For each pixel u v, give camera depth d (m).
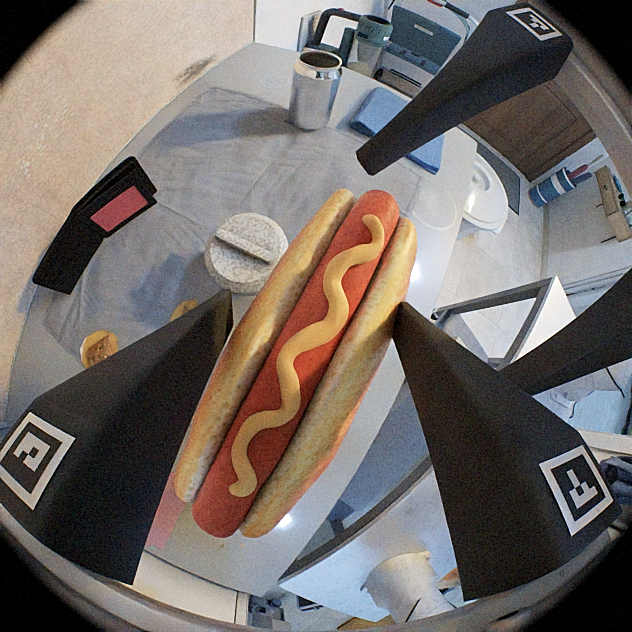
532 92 0.939
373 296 0.089
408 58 1.017
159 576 0.205
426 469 0.445
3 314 0.197
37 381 0.242
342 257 0.083
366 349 0.086
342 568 0.371
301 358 0.082
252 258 0.242
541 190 1.457
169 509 0.242
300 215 0.329
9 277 0.195
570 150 1.083
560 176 1.219
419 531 0.403
